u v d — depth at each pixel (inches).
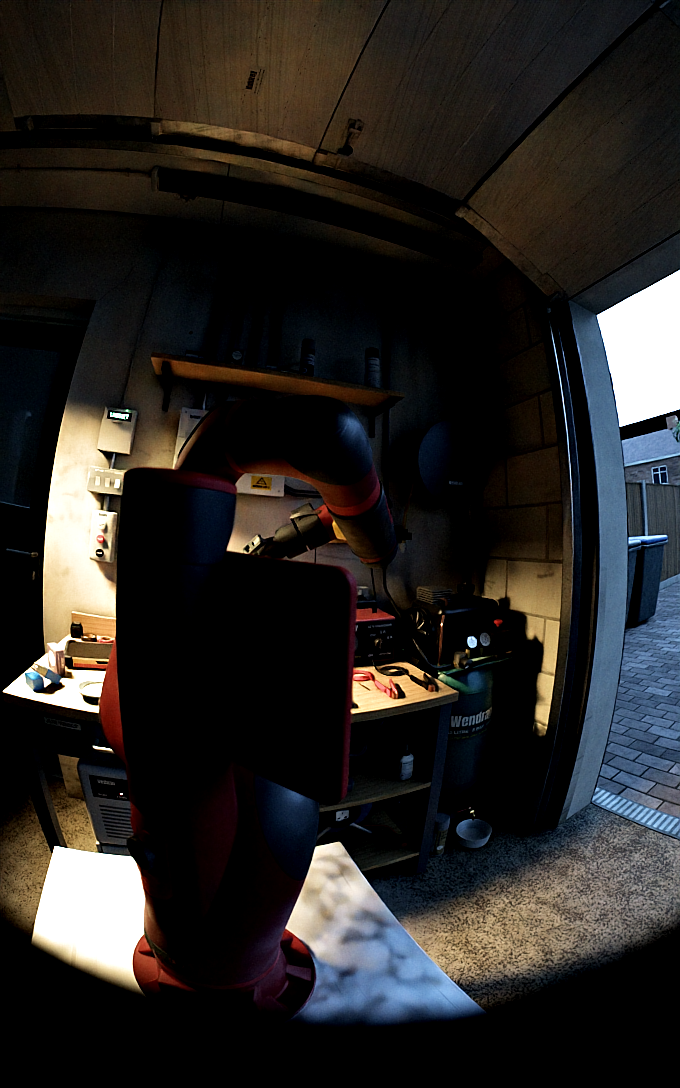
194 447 18.03
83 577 39.83
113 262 50.86
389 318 66.23
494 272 68.74
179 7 18.24
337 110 32.73
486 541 62.40
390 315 67.58
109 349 48.10
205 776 6.52
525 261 47.78
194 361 44.49
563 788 31.31
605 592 39.98
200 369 46.36
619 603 40.79
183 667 7.18
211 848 5.53
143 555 7.63
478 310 73.15
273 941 4.05
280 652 7.40
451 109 31.39
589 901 12.53
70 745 18.78
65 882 5.47
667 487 198.41
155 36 20.85
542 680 43.19
